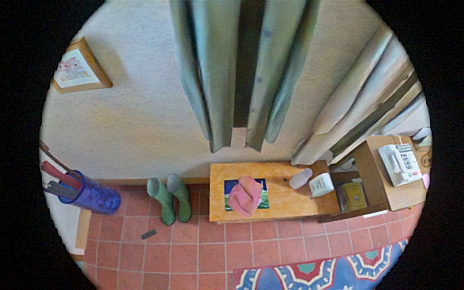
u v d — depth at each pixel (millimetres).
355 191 1129
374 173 797
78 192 939
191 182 1419
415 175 699
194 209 1363
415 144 818
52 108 558
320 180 897
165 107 626
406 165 723
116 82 503
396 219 1350
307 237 1289
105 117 648
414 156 792
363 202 1093
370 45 357
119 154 945
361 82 412
